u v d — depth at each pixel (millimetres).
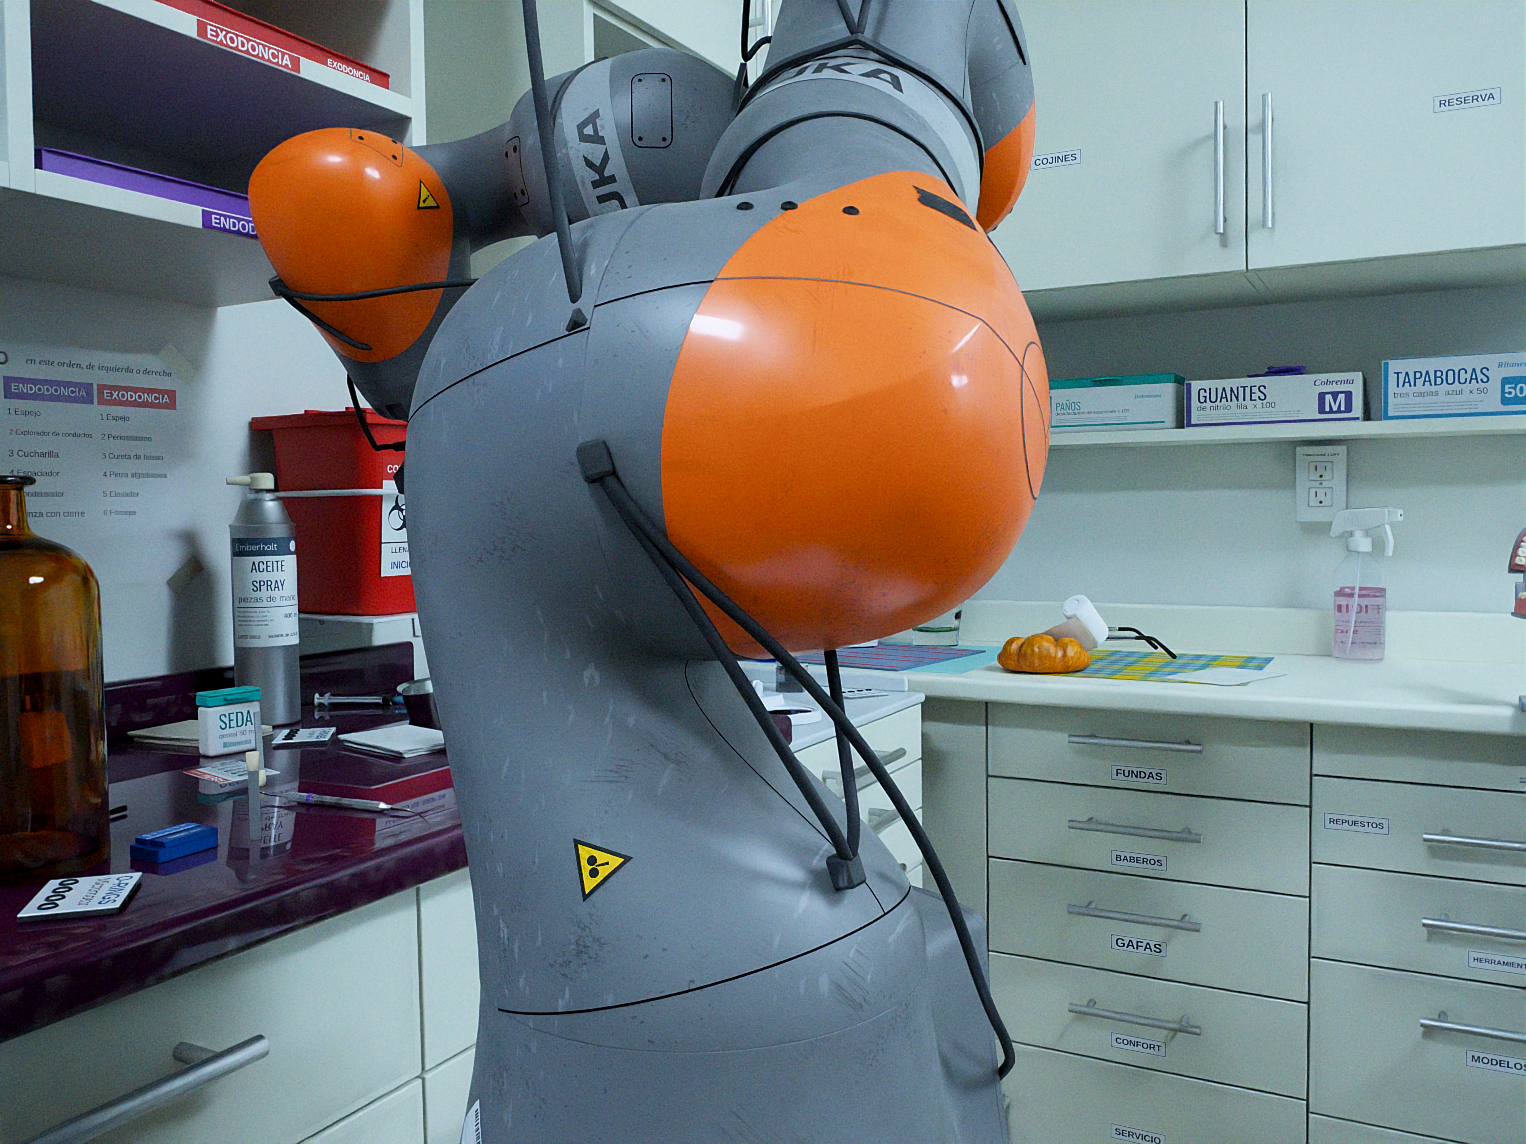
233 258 964
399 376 859
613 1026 393
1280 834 1526
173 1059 614
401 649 1365
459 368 419
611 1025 393
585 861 406
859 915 421
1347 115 1538
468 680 428
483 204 904
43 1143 520
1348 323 1836
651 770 423
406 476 454
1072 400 1903
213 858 695
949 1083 511
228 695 993
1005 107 732
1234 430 1780
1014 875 1696
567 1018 400
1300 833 1514
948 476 375
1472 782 1421
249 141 1097
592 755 419
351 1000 716
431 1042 774
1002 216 785
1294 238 1574
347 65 990
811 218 407
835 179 450
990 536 396
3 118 745
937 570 391
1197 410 1805
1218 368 1929
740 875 409
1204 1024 1580
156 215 832
